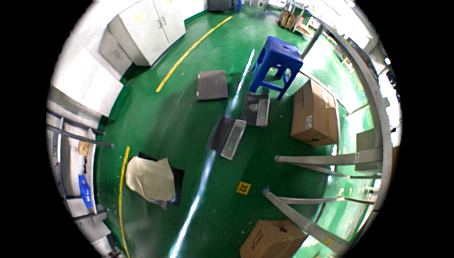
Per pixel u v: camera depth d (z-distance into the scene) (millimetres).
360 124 842
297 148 756
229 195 659
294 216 260
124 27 320
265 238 353
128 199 568
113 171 638
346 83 1153
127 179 493
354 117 880
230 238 523
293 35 1440
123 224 409
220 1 1293
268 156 743
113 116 758
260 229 469
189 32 1271
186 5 1015
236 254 436
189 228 549
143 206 573
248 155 747
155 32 700
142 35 573
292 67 517
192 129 798
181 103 861
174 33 979
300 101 749
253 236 470
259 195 655
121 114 834
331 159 233
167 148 751
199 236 523
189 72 964
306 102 649
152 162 675
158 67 1011
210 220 588
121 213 474
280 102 876
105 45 343
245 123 723
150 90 911
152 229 490
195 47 1103
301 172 693
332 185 606
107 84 548
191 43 1141
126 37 453
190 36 1216
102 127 722
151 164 642
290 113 847
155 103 864
